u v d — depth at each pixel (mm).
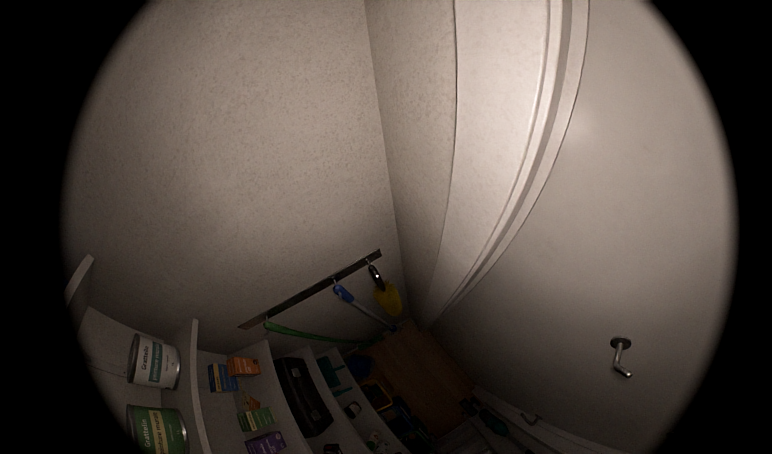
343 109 160
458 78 67
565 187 91
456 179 133
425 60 81
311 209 232
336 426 284
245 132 99
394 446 321
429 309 485
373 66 130
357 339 1013
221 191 112
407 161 207
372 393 964
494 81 51
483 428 432
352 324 695
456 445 374
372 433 374
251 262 200
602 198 55
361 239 349
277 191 176
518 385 276
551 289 142
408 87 119
